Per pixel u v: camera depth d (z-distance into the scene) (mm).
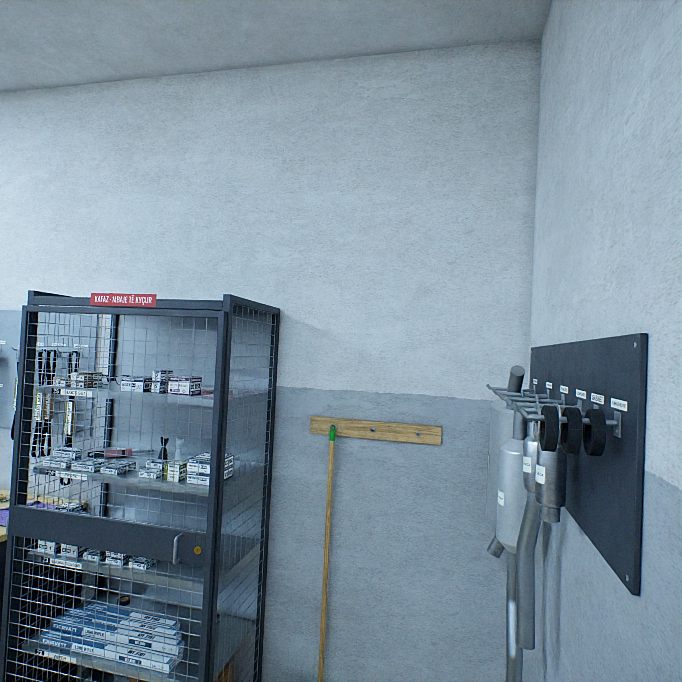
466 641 1986
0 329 2588
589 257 1148
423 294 2077
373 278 2132
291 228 2231
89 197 2500
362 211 2154
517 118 2011
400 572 2059
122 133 2466
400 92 2132
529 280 1978
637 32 894
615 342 901
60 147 2554
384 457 2092
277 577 2188
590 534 1003
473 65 2061
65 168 2542
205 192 2342
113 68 2372
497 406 1695
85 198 2505
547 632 1423
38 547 1959
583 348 1116
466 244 2042
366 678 2077
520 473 1440
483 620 1974
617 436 860
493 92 2038
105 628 1771
